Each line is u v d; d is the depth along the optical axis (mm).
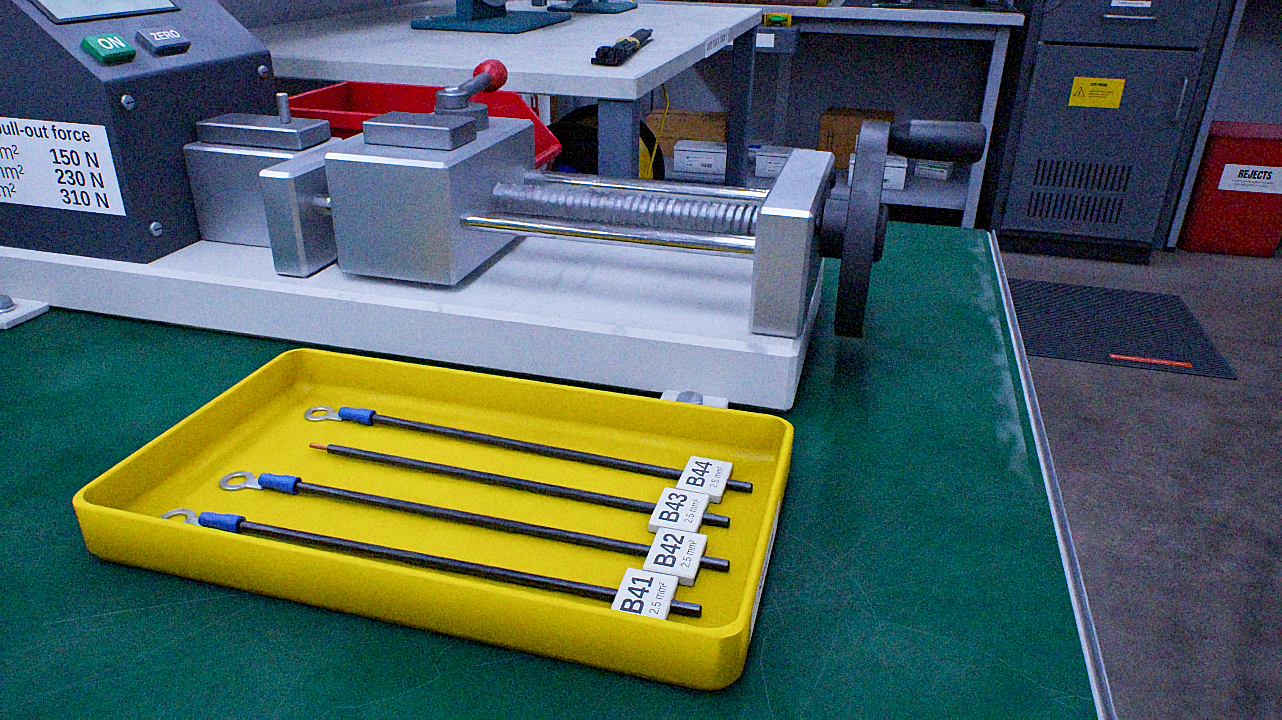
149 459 307
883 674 249
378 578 254
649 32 940
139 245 439
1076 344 2536
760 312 372
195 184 461
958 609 273
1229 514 1818
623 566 282
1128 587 1611
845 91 3776
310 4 1157
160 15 463
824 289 510
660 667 239
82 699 236
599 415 351
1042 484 335
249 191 454
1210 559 1687
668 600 263
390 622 262
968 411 384
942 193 3281
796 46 2943
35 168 435
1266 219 3189
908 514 317
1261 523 1792
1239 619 1541
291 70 820
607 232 389
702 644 232
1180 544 1727
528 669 248
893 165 3276
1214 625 1527
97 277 448
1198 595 1595
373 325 415
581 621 240
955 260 558
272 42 899
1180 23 2797
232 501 310
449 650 254
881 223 388
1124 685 1402
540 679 245
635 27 1079
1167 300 2848
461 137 414
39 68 411
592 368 394
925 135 372
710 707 237
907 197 3225
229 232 468
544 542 293
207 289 432
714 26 1103
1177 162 2967
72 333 441
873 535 305
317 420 360
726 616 263
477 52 856
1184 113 2892
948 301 497
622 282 431
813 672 249
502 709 236
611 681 245
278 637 258
